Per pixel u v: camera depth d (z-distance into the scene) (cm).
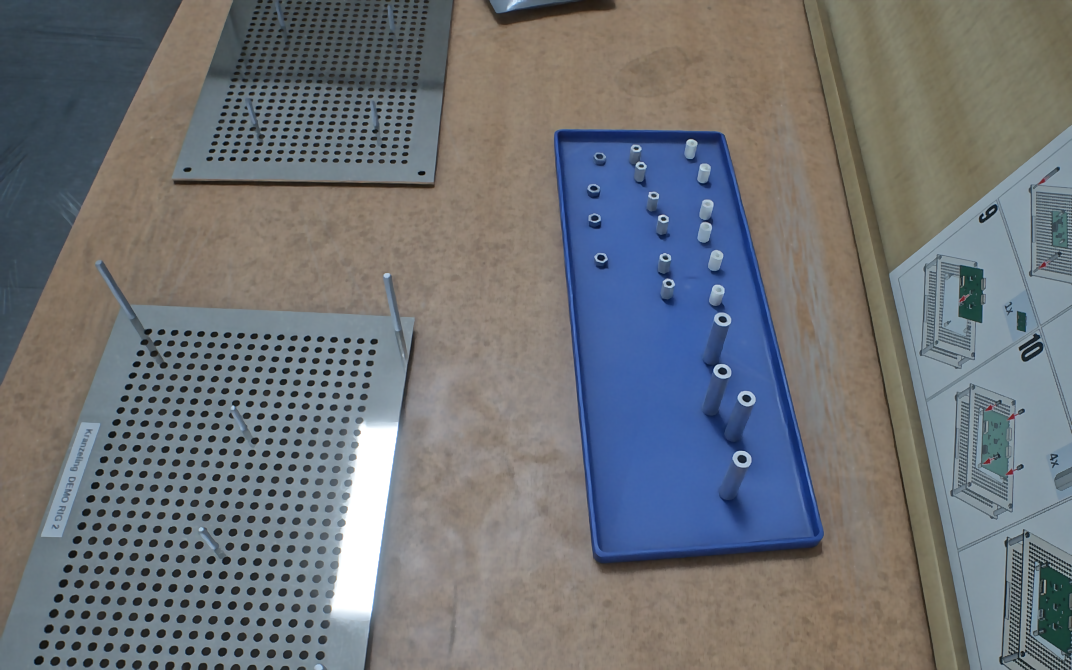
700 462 49.8
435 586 44.3
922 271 55.4
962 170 54.4
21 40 184.9
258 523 43.7
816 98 69.5
